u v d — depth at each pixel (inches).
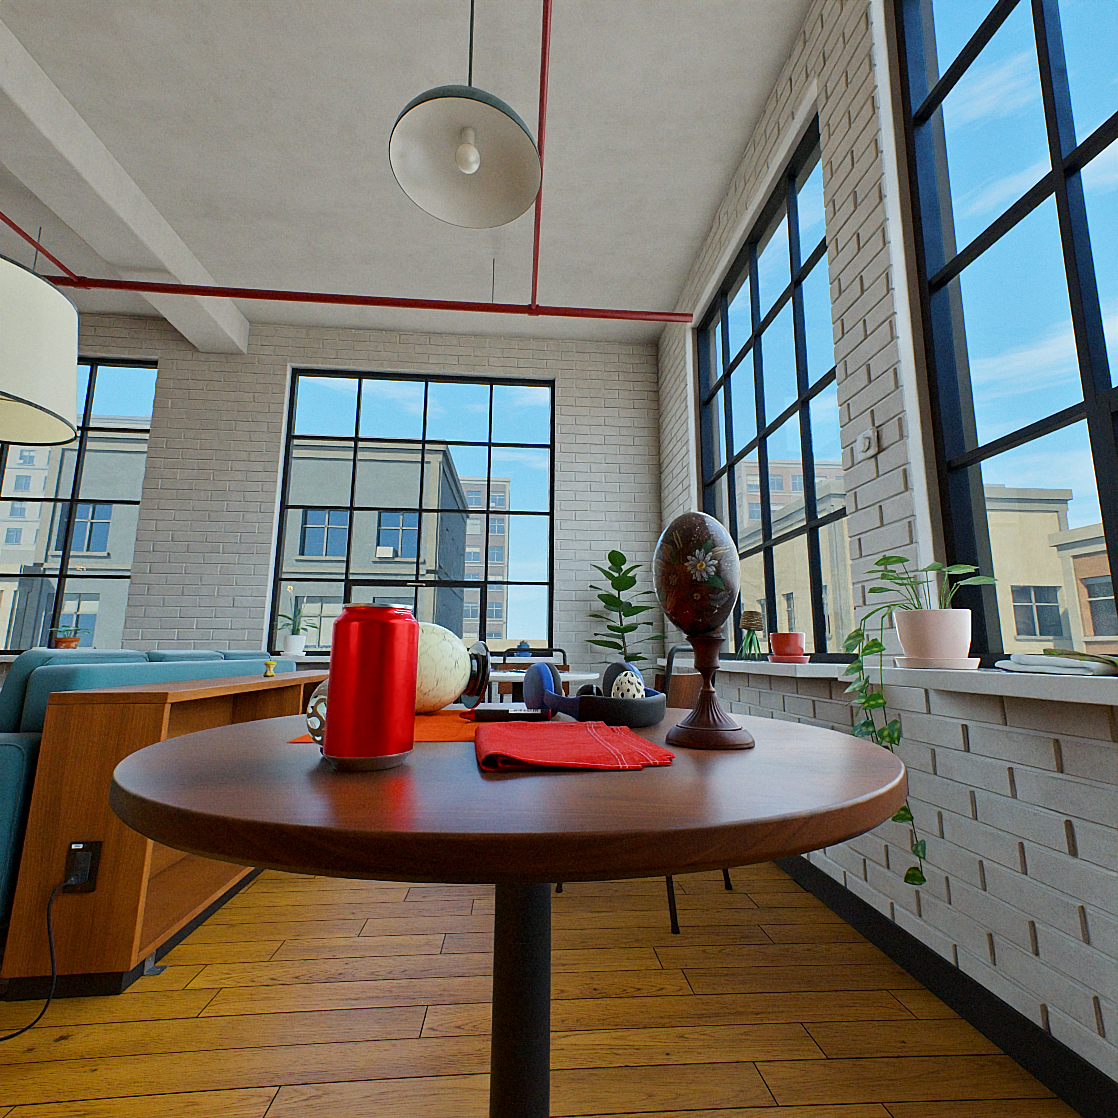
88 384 161.46
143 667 74.59
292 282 146.30
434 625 30.90
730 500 120.39
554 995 54.16
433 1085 43.11
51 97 96.27
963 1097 42.81
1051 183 49.41
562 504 162.75
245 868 76.67
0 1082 44.04
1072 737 42.82
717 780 15.16
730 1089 42.97
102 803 56.38
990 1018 48.90
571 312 135.17
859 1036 49.10
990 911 49.48
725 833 11.31
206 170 113.17
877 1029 50.06
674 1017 51.15
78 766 56.76
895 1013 52.33
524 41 88.93
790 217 96.07
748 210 106.60
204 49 90.99
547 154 108.39
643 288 147.25
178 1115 40.63
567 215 123.14
